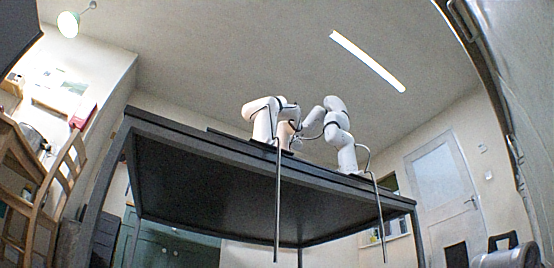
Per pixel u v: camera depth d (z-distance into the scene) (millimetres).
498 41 268
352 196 944
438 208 2323
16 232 679
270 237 1745
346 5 1685
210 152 681
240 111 2825
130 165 769
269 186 943
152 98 2530
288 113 1273
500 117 660
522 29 145
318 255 2763
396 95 2518
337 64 2221
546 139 243
